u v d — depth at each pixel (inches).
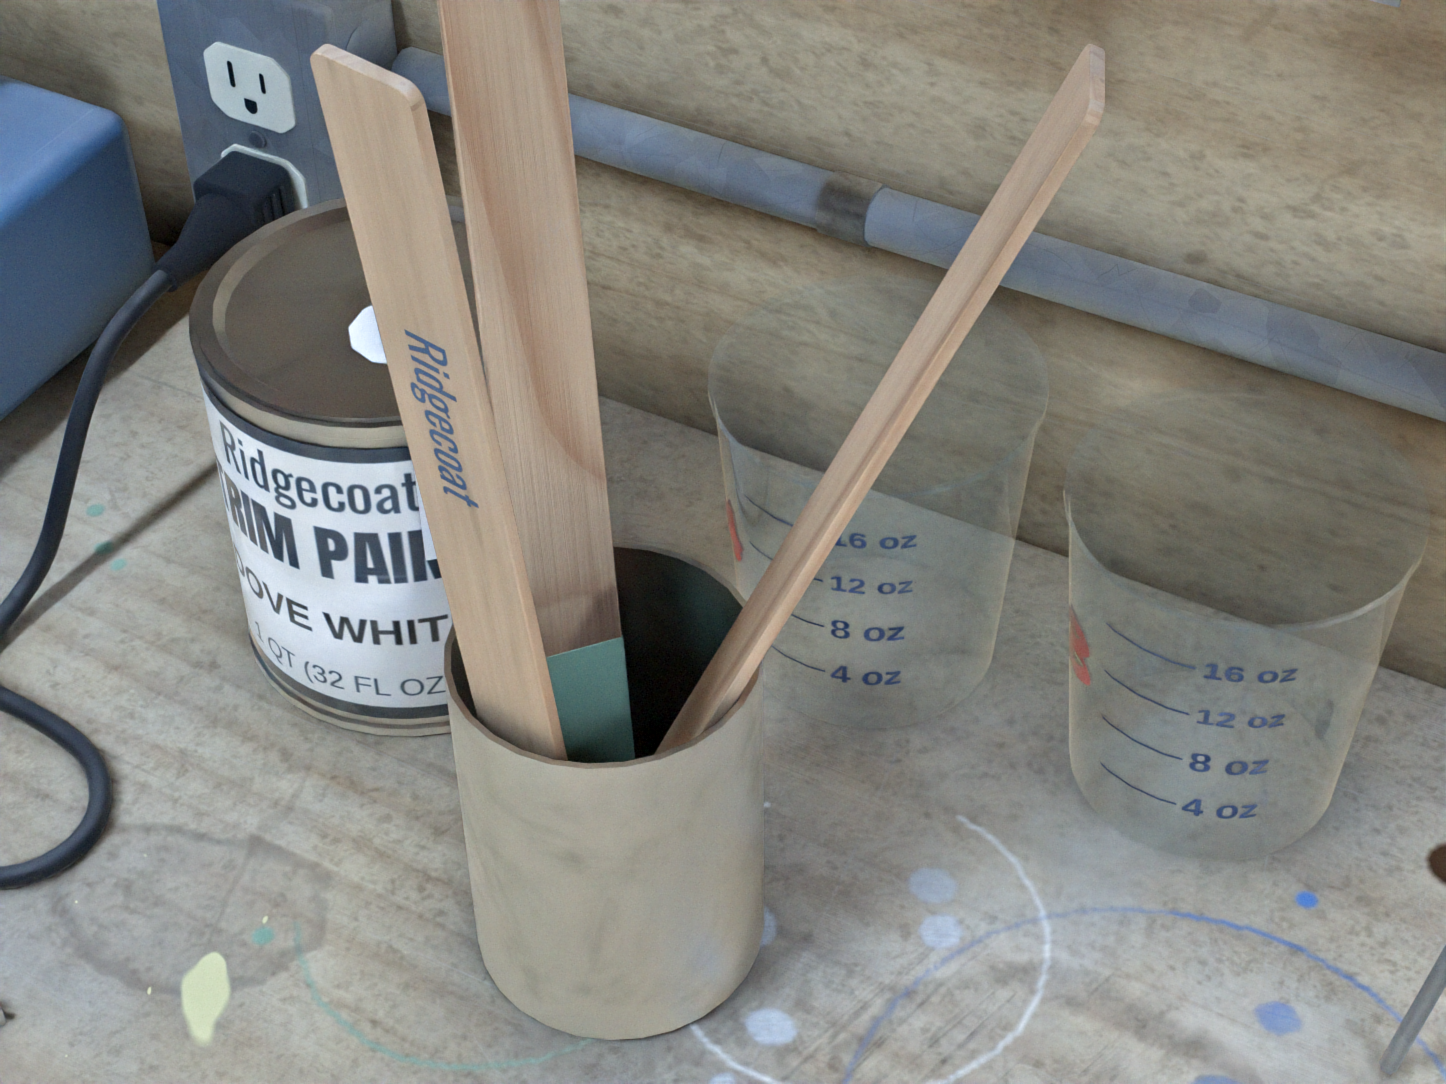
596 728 26.99
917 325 22.29
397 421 26.81
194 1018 27.02
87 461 33.79
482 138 22.63
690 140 30.88
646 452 33.77
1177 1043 26.63
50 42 36.48
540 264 23.57
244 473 28.03
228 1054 26.70
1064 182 29.08
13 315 33.19
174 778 29.58
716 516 32.81
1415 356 27.60
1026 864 28.45
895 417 21.83
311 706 30.16
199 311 28.15
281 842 28.84
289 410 26.88
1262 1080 26.28
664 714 27.59
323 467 27.22
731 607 25.64
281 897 28.25
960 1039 26.71
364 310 28.28
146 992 27.31
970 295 20.88
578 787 23.97
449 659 24.86
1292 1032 26.72
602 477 25.19
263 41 31.55
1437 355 27.63
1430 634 30.53
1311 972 27.29
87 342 34.82
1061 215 29.40
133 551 32.47
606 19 30.99
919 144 29.79
